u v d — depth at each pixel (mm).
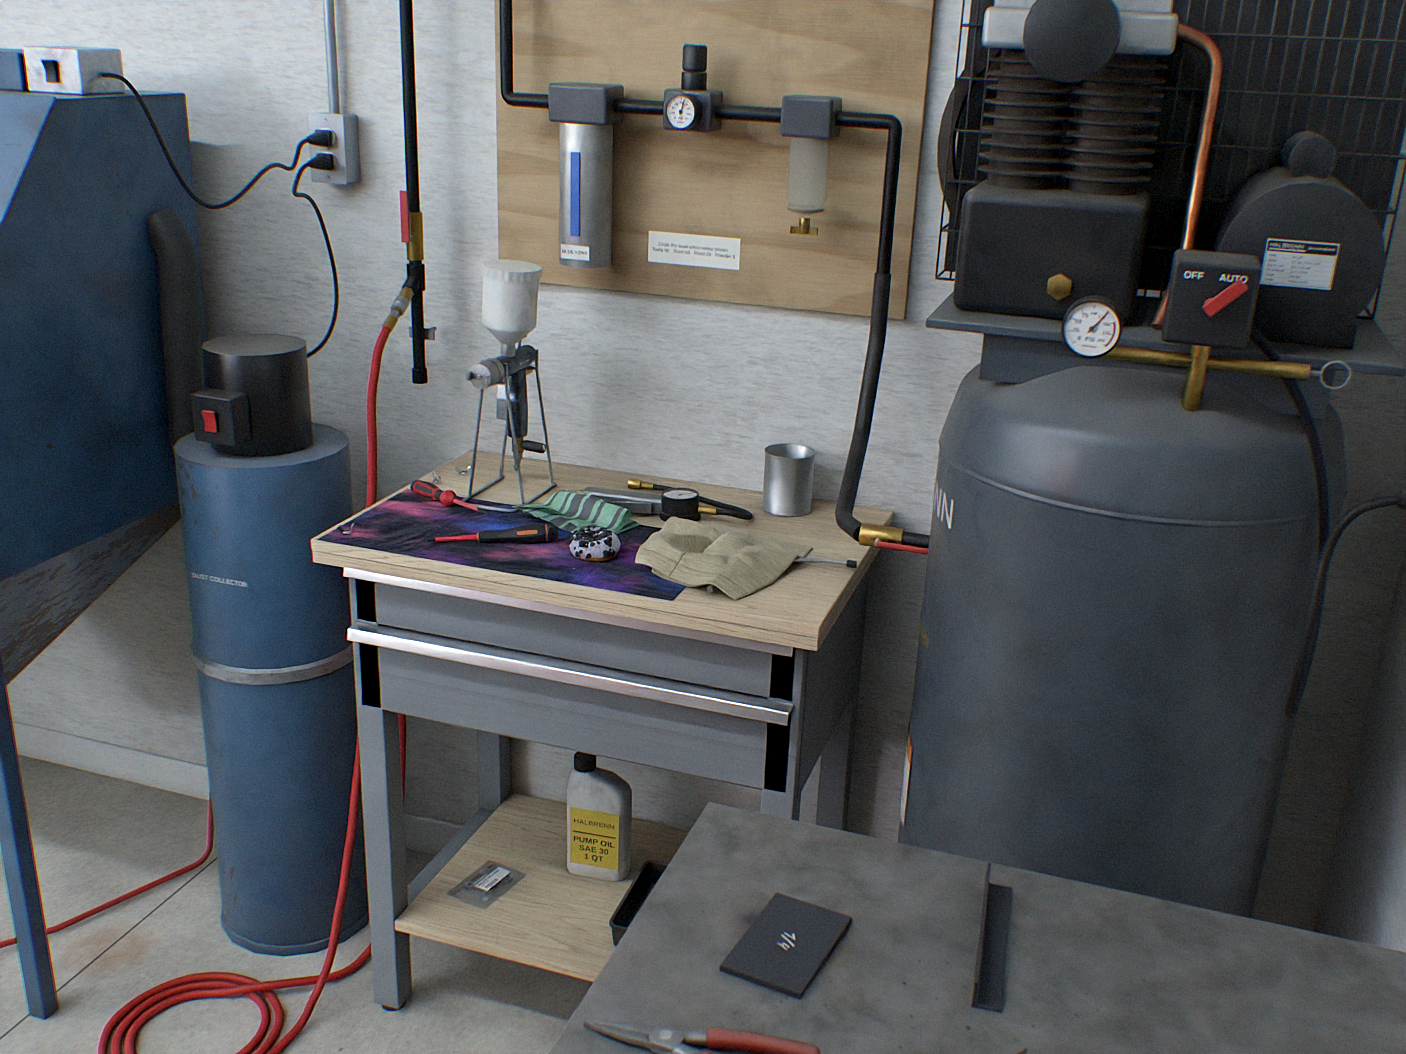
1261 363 1496
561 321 2374
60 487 2202
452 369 2477
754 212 2181
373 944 2368
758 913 1228
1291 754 2208
